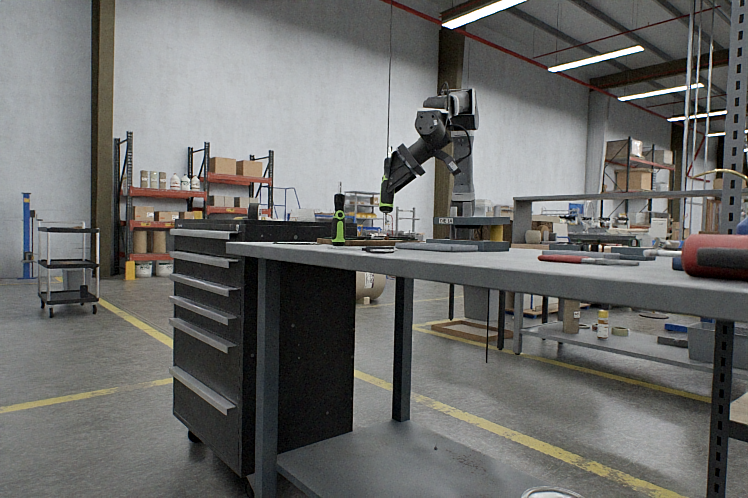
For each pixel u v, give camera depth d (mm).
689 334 3006
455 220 1337
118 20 8776
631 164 21642
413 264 866
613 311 6079
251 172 9550
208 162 8996
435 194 14189
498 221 1270
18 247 7994
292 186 11201
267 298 1472
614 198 3346
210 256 1789
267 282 1470
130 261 8178
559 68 13657
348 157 12178
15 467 1891
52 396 2661
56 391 2740
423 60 13685
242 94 10332
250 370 1617
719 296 517
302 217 1777
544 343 4231
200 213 2054
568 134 18825
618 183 21319
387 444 1662
